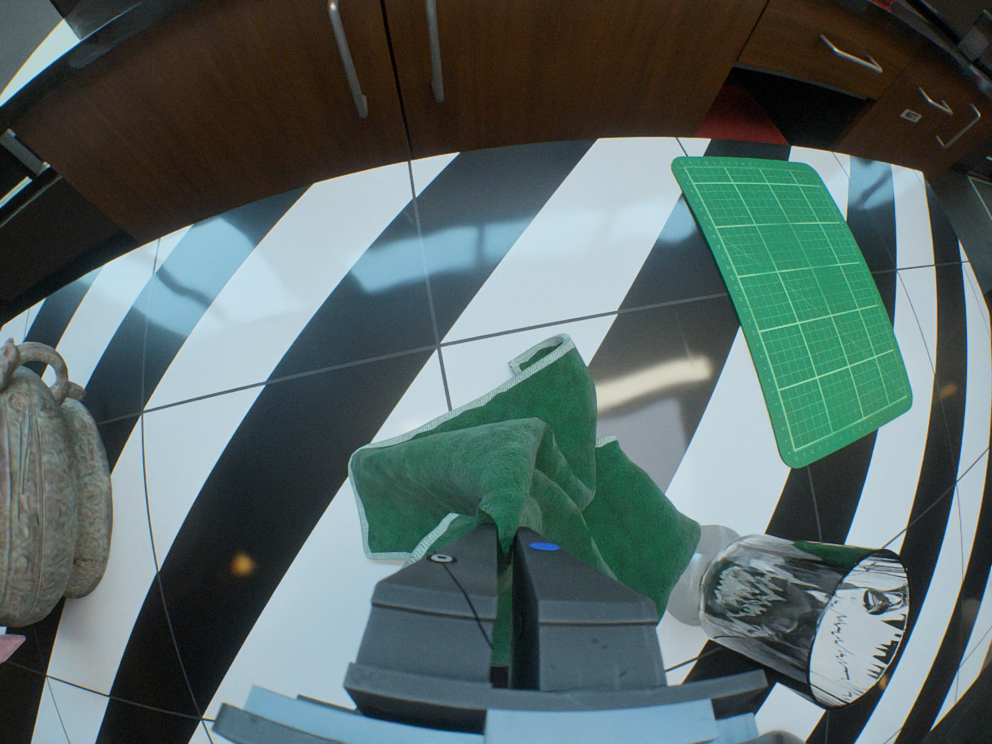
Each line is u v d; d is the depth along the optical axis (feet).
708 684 0.174
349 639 0.722
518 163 1.045
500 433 0.619
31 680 0.516
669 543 0.721
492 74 1.399
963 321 1.021
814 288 0.978
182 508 0.771
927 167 2.244
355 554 0.774
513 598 0.425
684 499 0.826
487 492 0.540
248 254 0.950
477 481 0.568
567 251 0.973
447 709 0.170
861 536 0.798
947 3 1.516
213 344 0.881
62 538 0.525
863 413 0.883
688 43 1.306
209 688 0.648
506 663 0.699
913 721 0.590
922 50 0.979
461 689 0.176
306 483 0.808
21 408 0.503
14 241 2.354
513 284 0.944
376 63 1.215
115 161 1.076
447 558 0.317
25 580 0.397
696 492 0.830
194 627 0.692
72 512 0.582
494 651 0.702
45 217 2.432
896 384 0.912
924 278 1.054
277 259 0.947
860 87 1.446
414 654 0.201
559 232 0.988
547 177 1.035
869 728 0.612
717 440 0.862
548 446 0.710
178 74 0.901
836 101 1.852
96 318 0.889
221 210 1.664
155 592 0.704
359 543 0.780
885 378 0.915
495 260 0.959
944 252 1.117
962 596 0.715
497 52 1.293
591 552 0.681
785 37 1.204
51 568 0.475
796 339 0.930
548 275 0.954
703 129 2.444
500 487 0.531
